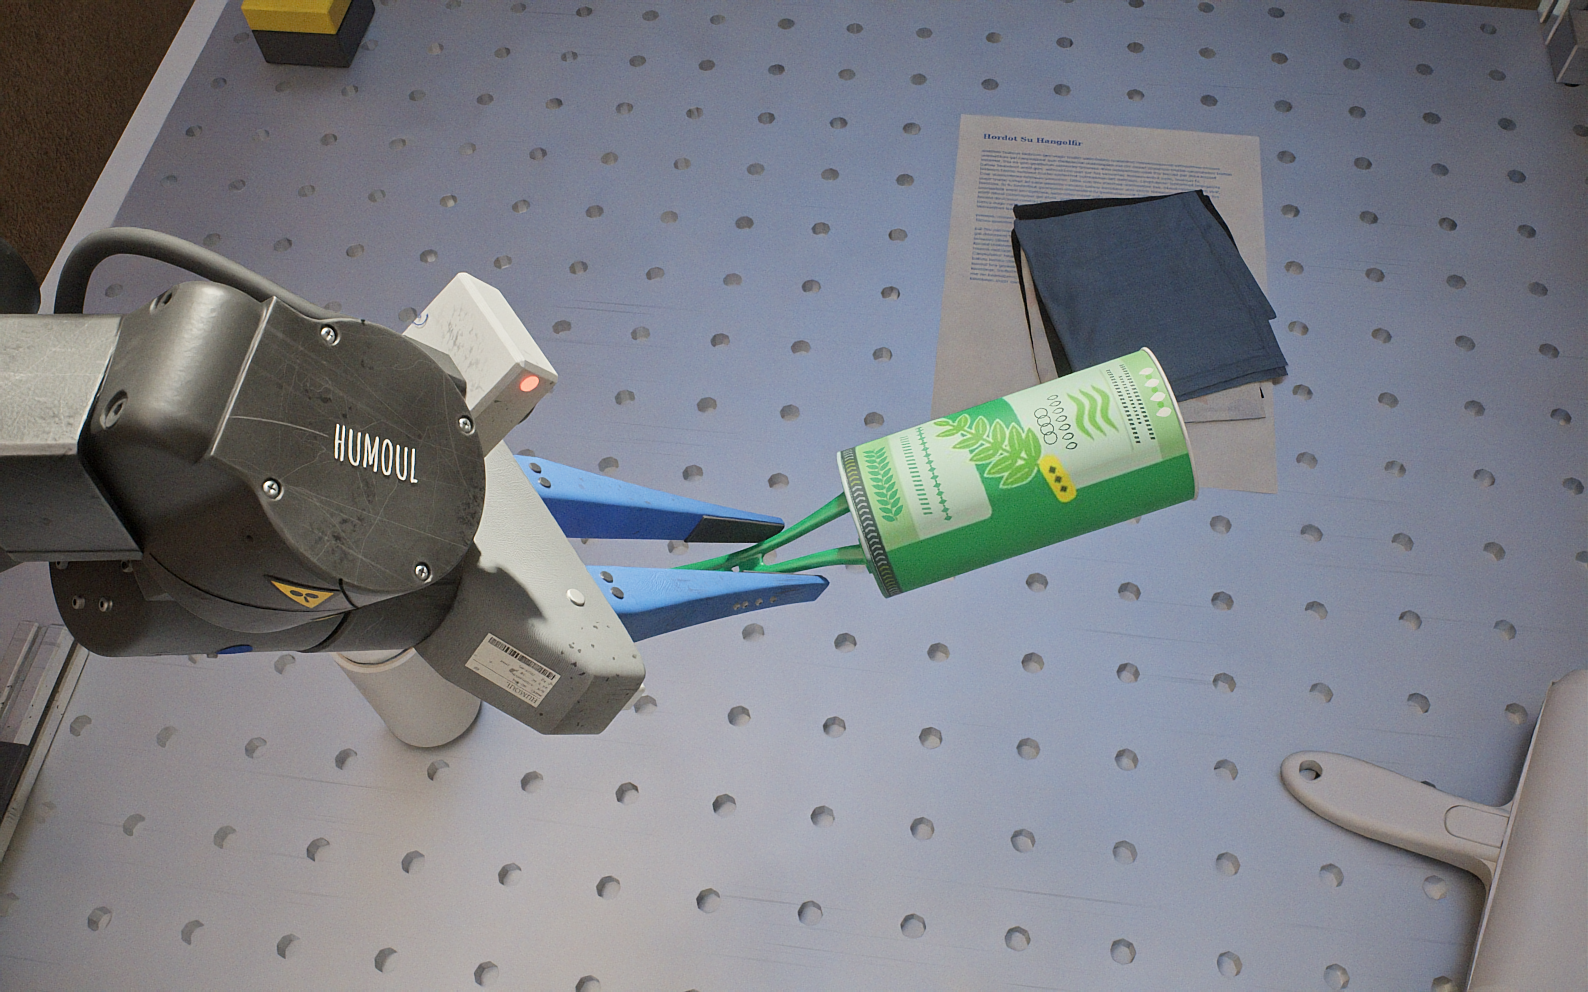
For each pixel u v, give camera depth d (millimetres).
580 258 921
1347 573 784
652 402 859
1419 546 791
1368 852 702
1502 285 887
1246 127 965
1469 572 782
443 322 337
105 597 305
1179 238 892
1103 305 866
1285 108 983
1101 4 1035
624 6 1050
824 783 730
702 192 949
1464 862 681
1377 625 767
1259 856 703
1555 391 844
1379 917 685
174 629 306
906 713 749
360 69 1024
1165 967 676
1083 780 726
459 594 362
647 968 683
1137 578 786
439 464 290
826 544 804
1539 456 820
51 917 704
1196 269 879
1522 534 793
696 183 953
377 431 279
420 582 279
